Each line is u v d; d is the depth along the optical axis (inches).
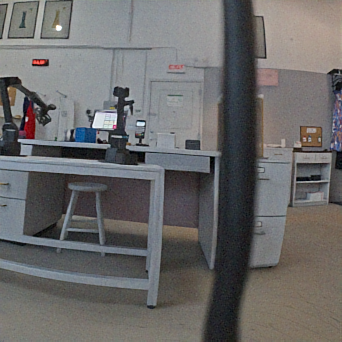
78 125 200.73
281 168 63.37
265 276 55.70
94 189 73.54
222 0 8.13
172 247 81.10
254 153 7.06
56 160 50.93
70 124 194.49
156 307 44.68
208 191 74.43
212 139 184.80
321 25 183.93
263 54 187.75
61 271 46.77
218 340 6.32
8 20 224.01
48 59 210.97
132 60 202.10
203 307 43.79
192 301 46.83
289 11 189.65
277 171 63.42
